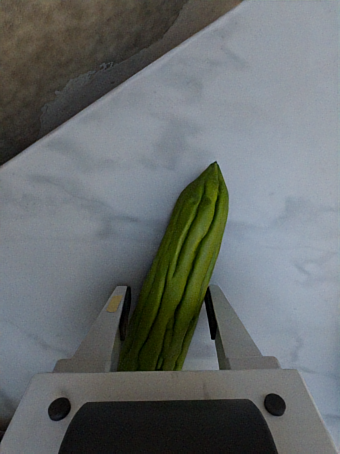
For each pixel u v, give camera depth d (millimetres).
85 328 182
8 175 174
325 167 178
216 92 173
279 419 79
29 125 230
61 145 173
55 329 182
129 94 172
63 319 181
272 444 57
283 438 74
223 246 180
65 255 178
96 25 176
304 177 179
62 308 181
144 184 176
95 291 180
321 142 177
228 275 182
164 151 175
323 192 180
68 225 177
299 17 171
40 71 182
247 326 185
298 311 185
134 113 173
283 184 179
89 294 180
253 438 58
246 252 181
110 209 177
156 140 174
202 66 172
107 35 190
